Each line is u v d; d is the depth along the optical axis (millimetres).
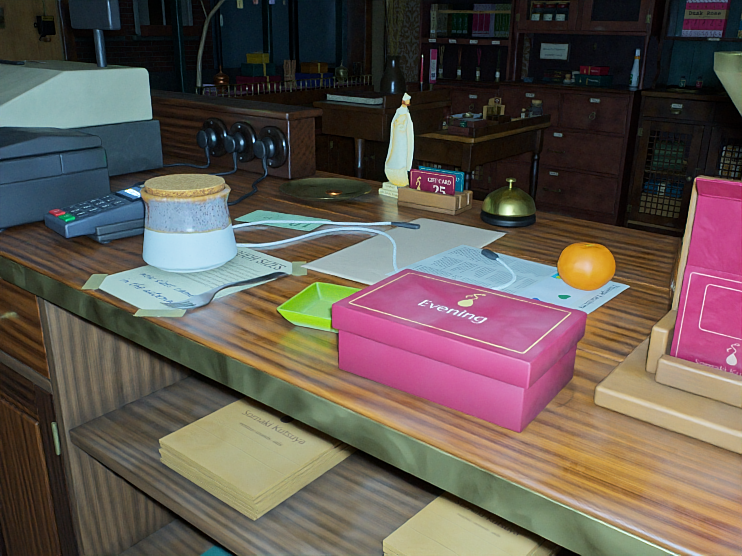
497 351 514
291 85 4309
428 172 1140
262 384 623
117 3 1275
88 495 1031
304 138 1352
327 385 590
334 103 2629
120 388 1033
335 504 837
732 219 512
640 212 4273
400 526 802
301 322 694
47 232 995
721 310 535
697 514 441
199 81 3854
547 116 3427
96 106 1285
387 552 714
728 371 543
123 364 1027
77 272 841
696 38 3994
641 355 613
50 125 1226
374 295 616
